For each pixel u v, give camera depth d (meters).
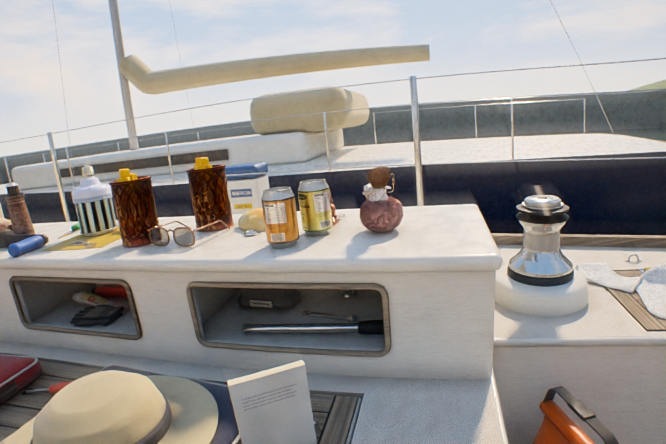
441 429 0.607
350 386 0.742
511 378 0.863
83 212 1.041
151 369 0.842
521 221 0.966
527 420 0.881
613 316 0.863
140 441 0.516
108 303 1.121
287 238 0.789
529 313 0.924
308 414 0.551
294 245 0.811
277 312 1.002
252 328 0.895
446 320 0.702
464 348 0.708
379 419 0.646
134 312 0.853
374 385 0.738
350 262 0.704
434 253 0.686
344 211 1.071
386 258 0.692
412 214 0.969
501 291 0.988
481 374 0.714
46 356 0.916
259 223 0.946
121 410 0.518
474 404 0.654
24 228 1.053
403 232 0.828
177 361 0.870
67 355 0.916
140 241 0.907
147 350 0.883
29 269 0.913
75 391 0.532
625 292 0.966
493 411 0.630
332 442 0.604
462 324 0.698
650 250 1.216
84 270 0.868
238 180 2.350
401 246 0.741
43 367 0.867
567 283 0.930
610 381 0.813
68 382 0.753
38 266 0.887
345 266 0.706
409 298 0.707
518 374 0.857
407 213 0.984
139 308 0.856
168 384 0.687
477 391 0.685
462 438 0.582
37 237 0.983
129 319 1.020
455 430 0.601
